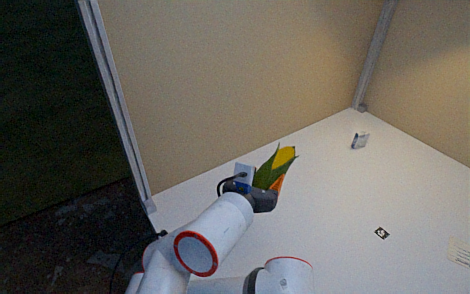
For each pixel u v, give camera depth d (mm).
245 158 1280
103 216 1985
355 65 1403
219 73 968
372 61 1396
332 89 1407
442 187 1155
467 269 897
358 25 1242
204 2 802
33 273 1680
